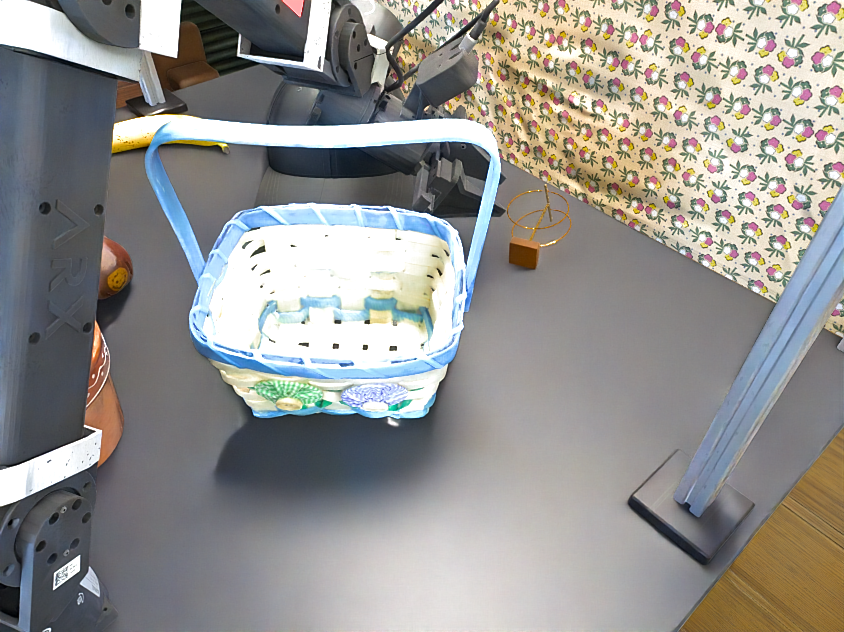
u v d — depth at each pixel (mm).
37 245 284
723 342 563
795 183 535
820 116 498
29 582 315
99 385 435
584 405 513
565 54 646
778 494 457
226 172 762
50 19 258
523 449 483
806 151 517
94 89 292
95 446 346
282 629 391
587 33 616
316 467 472
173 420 503
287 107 687
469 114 794
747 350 556
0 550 303
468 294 451
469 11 716
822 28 471
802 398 519
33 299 289
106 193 314
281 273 531
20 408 298
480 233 411
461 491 458
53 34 261
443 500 452
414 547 428
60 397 318
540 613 398
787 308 310
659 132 607
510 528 437
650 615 397
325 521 441
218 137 356
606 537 433
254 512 446
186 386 527
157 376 535
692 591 408
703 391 523
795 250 562
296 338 552
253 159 784
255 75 954
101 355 437
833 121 493
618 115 632
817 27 473
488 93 752
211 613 398
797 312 312
